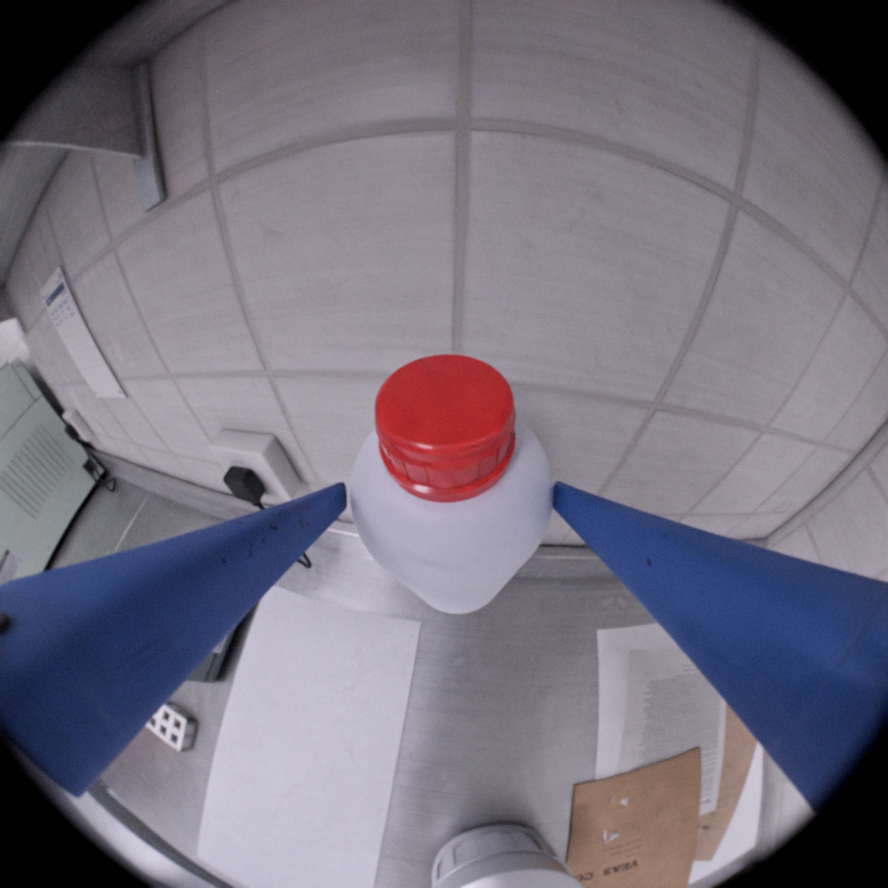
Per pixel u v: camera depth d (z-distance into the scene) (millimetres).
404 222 120
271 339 180
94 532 371
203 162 84
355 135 86
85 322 164
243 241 126
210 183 96
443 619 355
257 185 101
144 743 129
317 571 399
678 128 53
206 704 219
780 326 100
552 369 171
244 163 91
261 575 51
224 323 171
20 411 206
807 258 61
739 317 111
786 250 67
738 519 268
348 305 158
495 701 271
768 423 157
